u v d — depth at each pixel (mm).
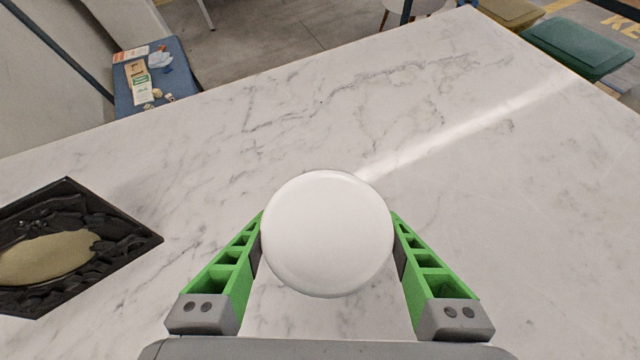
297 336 305
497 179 389
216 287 125
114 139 499
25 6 1058
